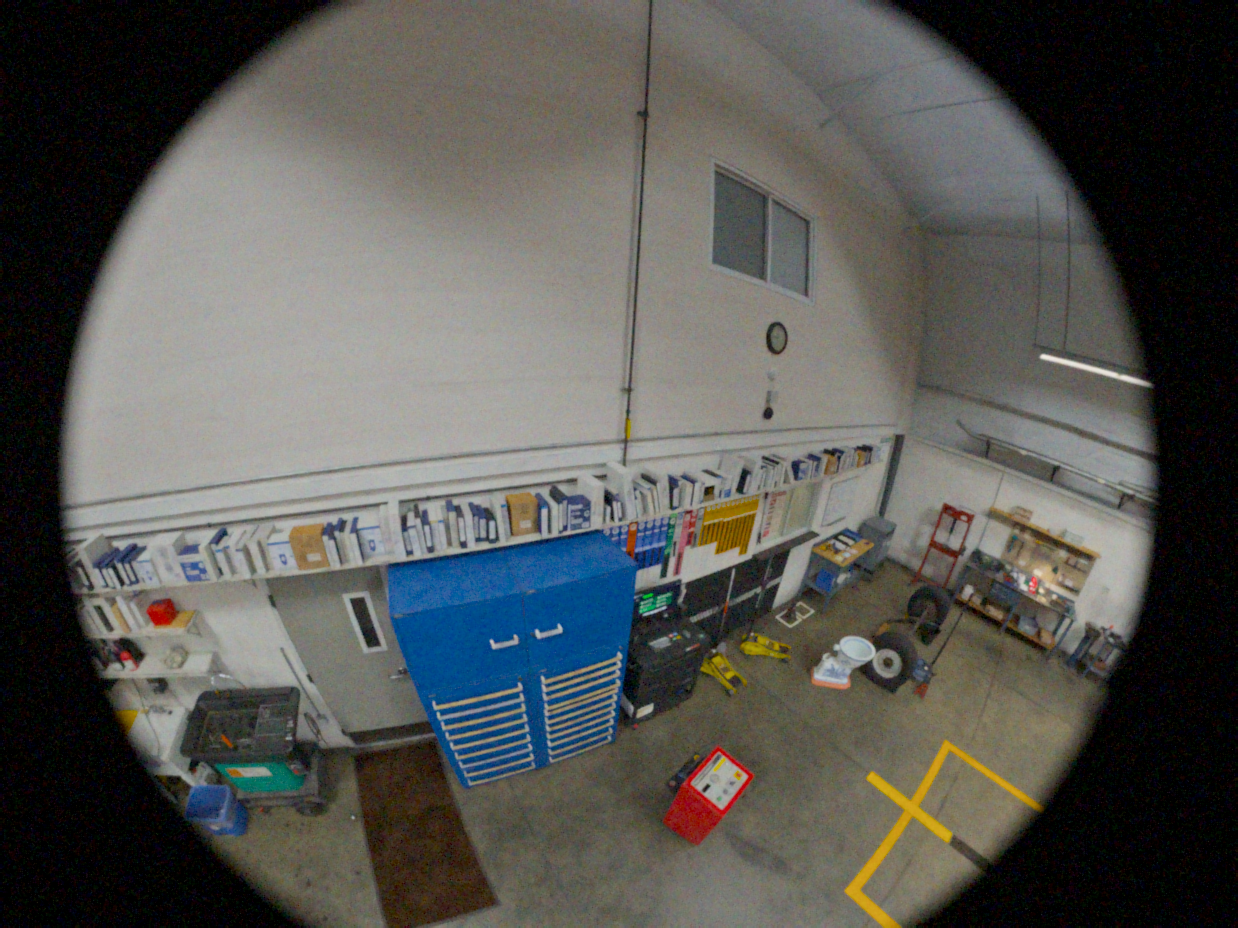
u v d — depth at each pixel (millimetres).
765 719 3299
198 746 1198
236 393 1456
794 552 4918
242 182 1038
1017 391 3903
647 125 2079
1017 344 3724
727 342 3097
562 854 1932
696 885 1663
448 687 1982
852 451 4467
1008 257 3418
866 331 4309
